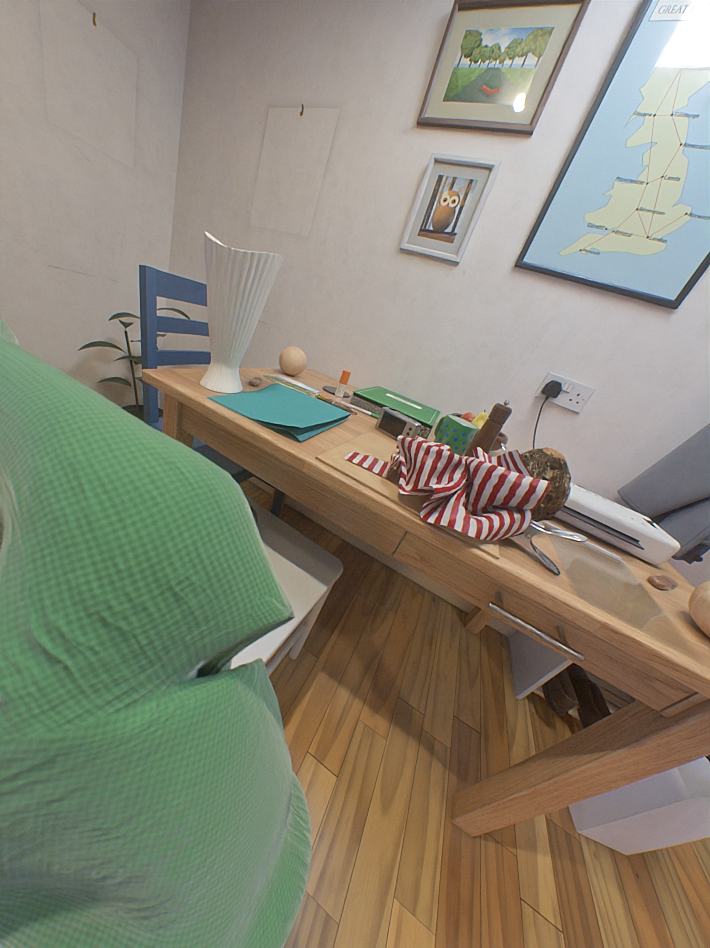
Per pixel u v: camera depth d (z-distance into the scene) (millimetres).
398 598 1183
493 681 958
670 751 348
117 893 91
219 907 107
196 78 1101
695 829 533
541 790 464
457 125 773
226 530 114
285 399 681
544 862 582
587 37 617
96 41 883
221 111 1095
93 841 84
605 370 791
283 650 667
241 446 579
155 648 95
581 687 897
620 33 593
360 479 440
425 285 952
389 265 985
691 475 675
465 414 891
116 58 940
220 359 591
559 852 603
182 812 97
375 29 796
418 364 1040
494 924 489
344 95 887
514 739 804
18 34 756
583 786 423
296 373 961
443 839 577
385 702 804
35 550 79
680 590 448
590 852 616
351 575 1223
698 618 347
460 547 376
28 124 855
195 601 103
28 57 790
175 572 96
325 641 923
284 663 822
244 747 123
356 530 505
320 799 584
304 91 936
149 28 968
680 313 684
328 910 457
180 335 1572
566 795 443
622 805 589
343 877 495
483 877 540
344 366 1176
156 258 1398
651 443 785
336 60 866
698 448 674
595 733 427
